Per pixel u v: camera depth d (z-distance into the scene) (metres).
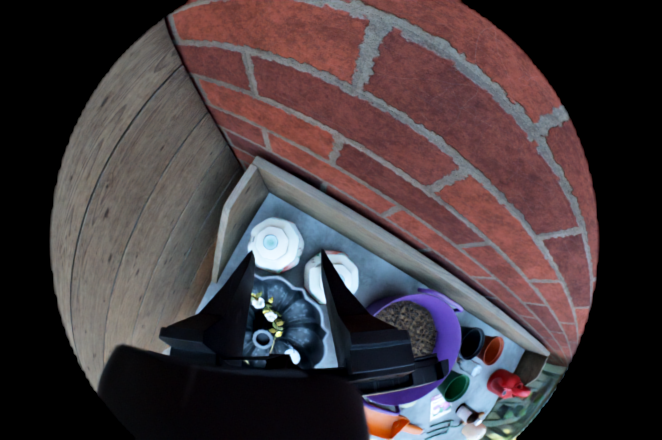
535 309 0.300
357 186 0.324
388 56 0.106
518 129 0.091
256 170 0.378
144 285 0.366
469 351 0.497
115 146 0.168
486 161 0.138
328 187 0.391
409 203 0.282
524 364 0.538
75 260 0.150
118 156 0.178
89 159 0.127
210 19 0.105
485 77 0.078
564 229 0.116
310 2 0.080
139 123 0.184
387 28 0.084
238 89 0.220
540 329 0.368
